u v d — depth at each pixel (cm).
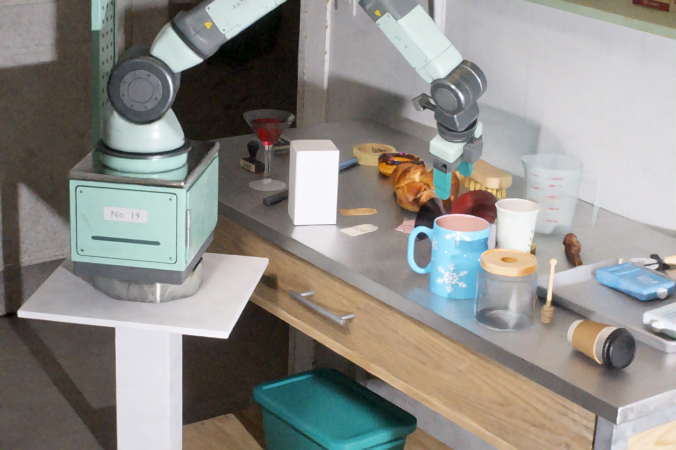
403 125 348.2
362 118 357.0
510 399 232.1
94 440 381.4
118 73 239.1
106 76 256.7
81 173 242.2
